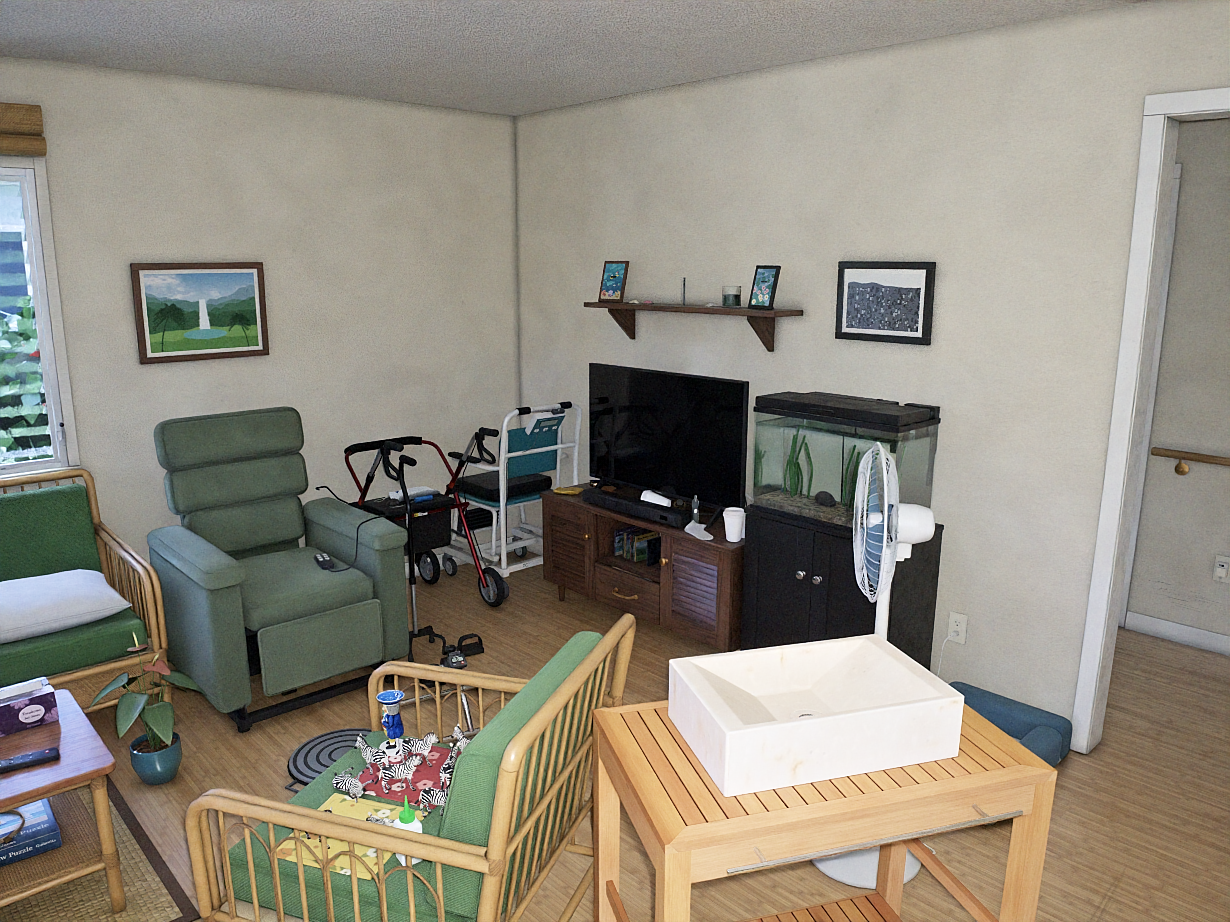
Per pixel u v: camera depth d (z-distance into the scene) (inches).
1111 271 109.30
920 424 121.12
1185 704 133.68
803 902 92.43
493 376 197.06
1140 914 89.43
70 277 138.23
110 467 146.84
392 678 140.95
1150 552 158.09
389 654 139.93
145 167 142.97
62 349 138.73
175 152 145.68
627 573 158.36
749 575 139.75
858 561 91.74
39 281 135.51
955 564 130.82
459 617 168.80
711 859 55.36
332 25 116.11
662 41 125.74
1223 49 96.76
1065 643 120.39
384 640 139.32
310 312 166.29
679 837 54.89
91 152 137.25
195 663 127.64
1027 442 120.35
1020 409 120.40
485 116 184.85
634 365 174.22
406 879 71.48
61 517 136.04
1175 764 117.25
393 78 150.23
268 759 119.27
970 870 97.04
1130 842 101.16
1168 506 154.80
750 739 58.69
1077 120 109.40
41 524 134.11
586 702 79.51
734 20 114.50
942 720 62.77
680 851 54.56
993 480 124.69
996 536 125.55
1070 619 119.43
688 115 155.05
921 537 90.08
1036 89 112.40
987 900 92.22
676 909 55.43
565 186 181.18
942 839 102.56
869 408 122.89
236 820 105.74
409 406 183.96
